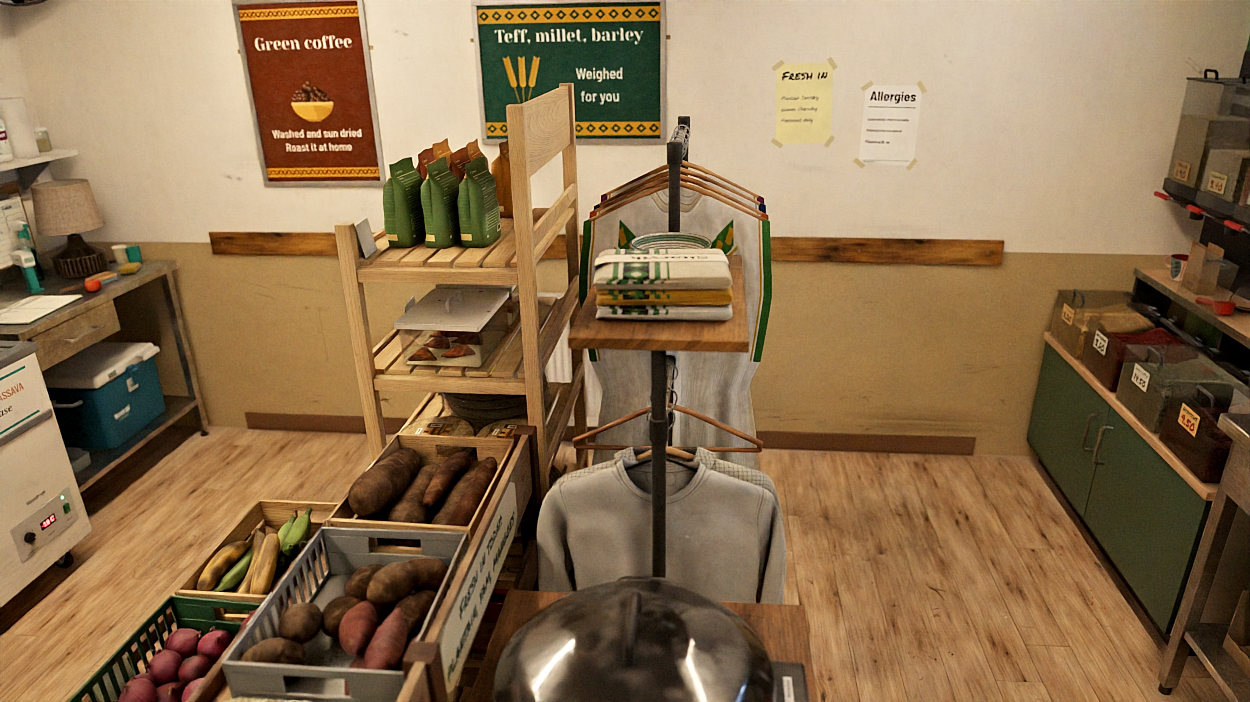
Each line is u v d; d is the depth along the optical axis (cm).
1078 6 284.2
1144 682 231.7
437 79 317.0
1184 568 227.7
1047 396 327.3
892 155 310.5
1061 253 318.3
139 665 163.1
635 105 312.7
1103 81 292.7
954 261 322.0
